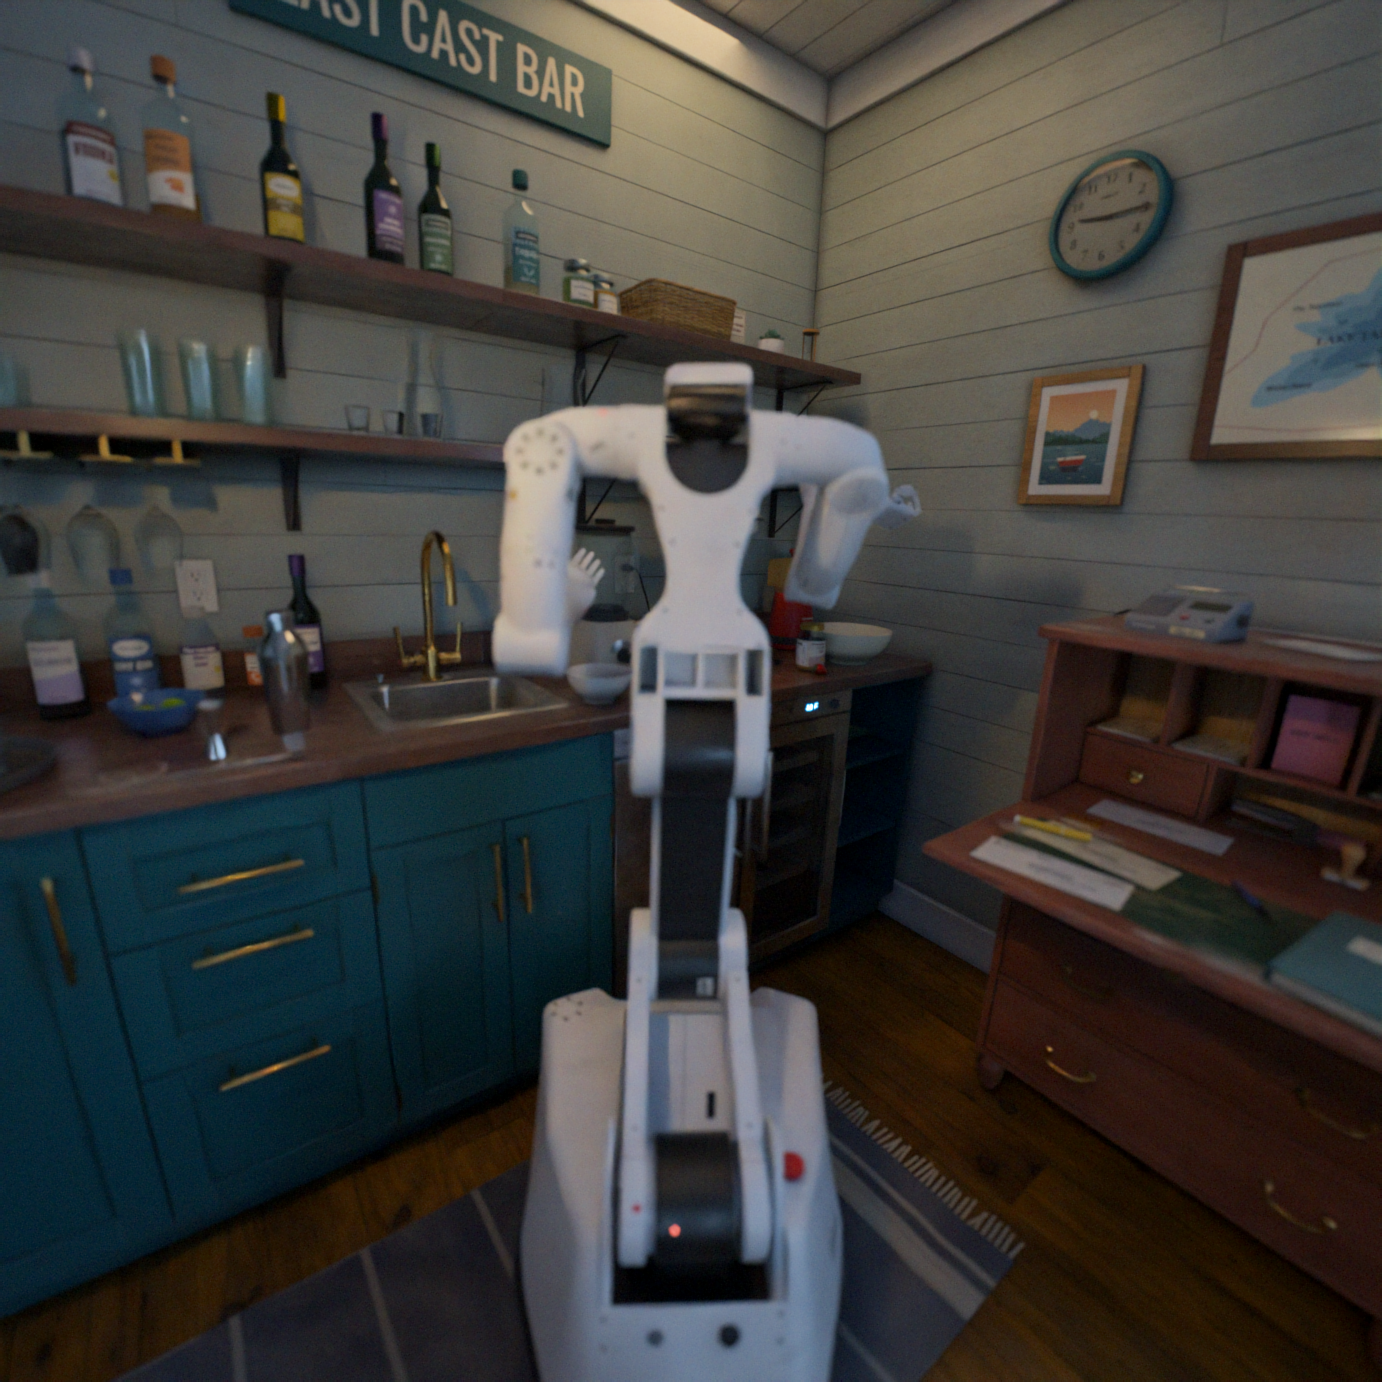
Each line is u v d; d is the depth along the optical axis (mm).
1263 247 1286
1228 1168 1174
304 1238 1194
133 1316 1048
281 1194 1272
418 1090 1328
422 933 1267
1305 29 1197
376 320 1511
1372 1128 996
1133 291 1502
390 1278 1131
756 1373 857
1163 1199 1320
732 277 2046
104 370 1253
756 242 2069
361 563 1610
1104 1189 1342
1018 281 1708
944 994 1924
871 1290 1143
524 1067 1476
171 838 980
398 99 1433
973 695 1967
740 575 2336
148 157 1082
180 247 1116
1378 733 1150
